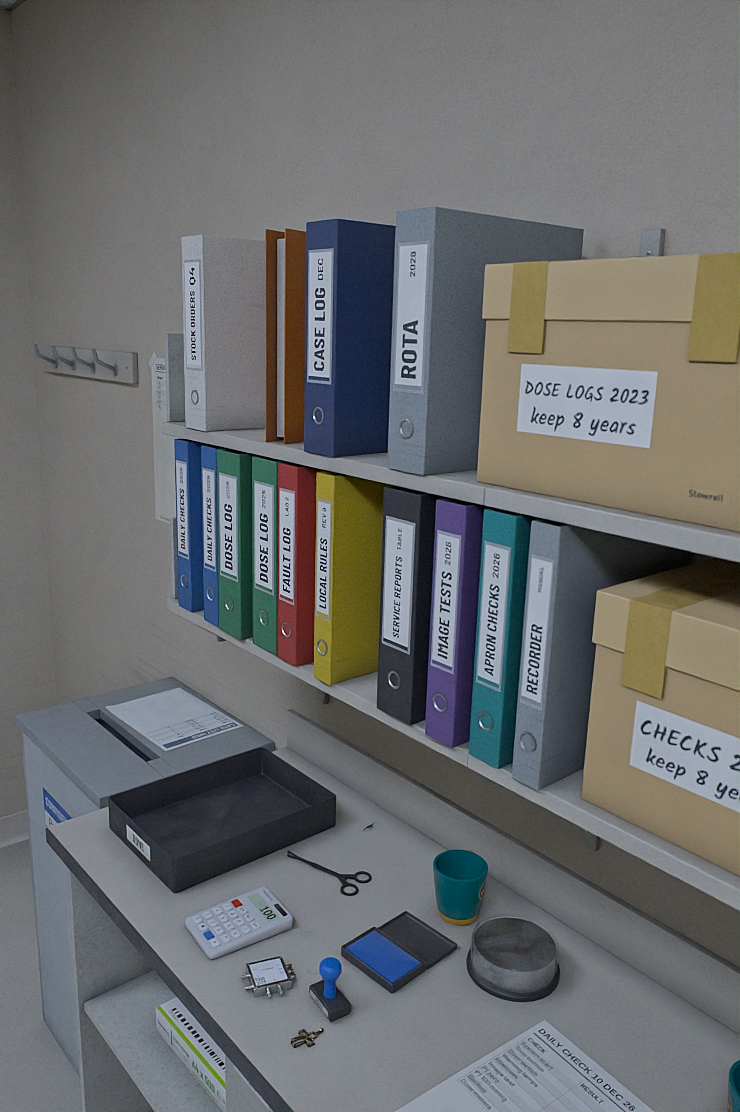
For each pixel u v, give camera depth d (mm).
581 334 926
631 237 1173
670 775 918
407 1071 1128
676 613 883
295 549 1339
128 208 2233
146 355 2271
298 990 1261
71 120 2411
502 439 1027
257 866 1548
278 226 1763
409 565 1144
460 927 1404
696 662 873
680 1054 1167
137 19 2068
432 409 1089
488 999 1254
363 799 1778
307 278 1227
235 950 1335
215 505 1505
